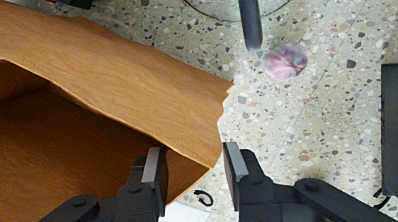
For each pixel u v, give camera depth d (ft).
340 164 1.596
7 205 0.833
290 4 1.443
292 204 0.373
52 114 1.483
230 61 1.541
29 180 0.954
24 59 0.465
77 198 0.380
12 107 1.399
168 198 0.486
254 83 1.552
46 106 1.552
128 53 1.045
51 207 0.904
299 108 1.553
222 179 1.701
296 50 1.385
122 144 1.510
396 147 1.364
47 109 1.531
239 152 0.483
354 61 1.467
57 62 0.611
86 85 0.523
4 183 0.905
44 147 1.168
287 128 1.586
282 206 0.378
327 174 1.617
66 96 1.690
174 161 0.836
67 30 0.942
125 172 1.248
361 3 1.404
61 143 1.242
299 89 1.531
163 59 1.365
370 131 1.536
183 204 1.767
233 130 1.625
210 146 0.502
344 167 1.597
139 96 0.631
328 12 1.430
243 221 0.303
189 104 0.719
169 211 1.786
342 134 1.557
